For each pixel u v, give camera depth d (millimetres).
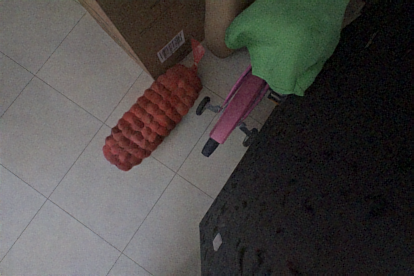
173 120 821
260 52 384
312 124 471
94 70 937
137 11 518
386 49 386
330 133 382
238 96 499
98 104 919
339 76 498
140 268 845
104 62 942
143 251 852
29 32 953
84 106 917
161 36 678
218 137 525
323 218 273
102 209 869
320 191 311
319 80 604
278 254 309
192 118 918
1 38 947
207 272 489
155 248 854
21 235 852
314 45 288
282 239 321
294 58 303
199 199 879
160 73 882
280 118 720
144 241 857
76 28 958
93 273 840
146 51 677
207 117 920
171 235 861
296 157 443
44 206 867
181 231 863
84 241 853
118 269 843
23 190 873
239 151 905
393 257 178
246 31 330
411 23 365
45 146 895
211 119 919
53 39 950
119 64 942
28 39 949
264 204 443
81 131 904
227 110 500
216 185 887
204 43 959
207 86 936
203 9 752
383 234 196
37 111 912
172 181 886
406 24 378
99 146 898
